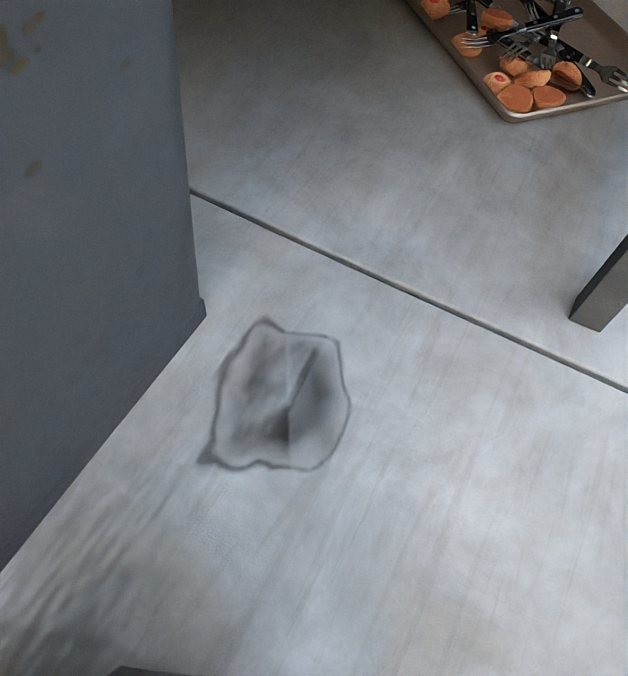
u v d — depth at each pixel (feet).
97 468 1.800
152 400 1.935
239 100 2.813
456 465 1.885
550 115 2.901
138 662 1.530
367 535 1.746
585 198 2.608
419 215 2.482
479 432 1.953
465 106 2.910
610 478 1.897
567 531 1.793
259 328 2.117
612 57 3.230
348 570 1.689
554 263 2.385
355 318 2.171
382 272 2.300
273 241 2.348
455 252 2.382
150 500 1.758
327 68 3.002
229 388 1.978
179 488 1.784
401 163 2.650
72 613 1.581
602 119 2.931
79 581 1.625
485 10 3.130
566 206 2.572
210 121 2.715
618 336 2.208
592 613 1.671
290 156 2.625
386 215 2.469
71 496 1.749
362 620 1.620
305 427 1.917
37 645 1.536
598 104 2.960
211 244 2.316
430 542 1.748
